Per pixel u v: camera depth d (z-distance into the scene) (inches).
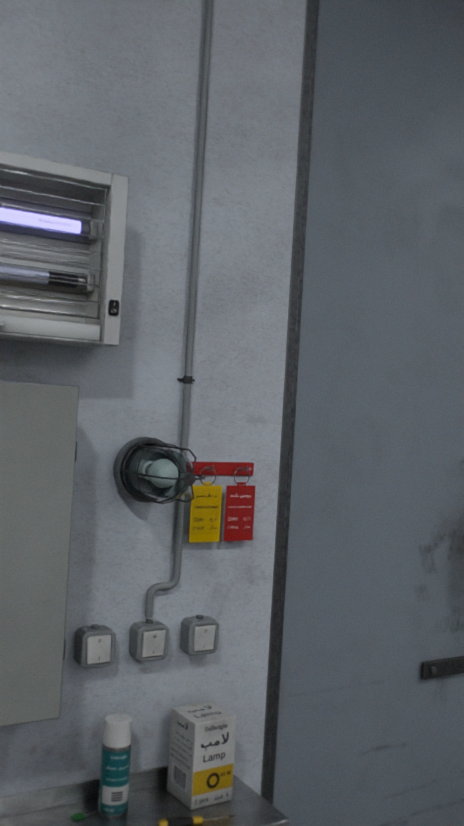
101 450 66.34
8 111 61.76
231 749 67.71
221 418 71.92
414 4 84.73
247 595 73.83
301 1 74.90
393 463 85.11
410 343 85.82
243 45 71.94
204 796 66.39
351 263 81.56
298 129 75.15
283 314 74.91
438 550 88.73
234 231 72.03
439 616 89.09
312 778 80.98
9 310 61.03
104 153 65.72
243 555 73.49
